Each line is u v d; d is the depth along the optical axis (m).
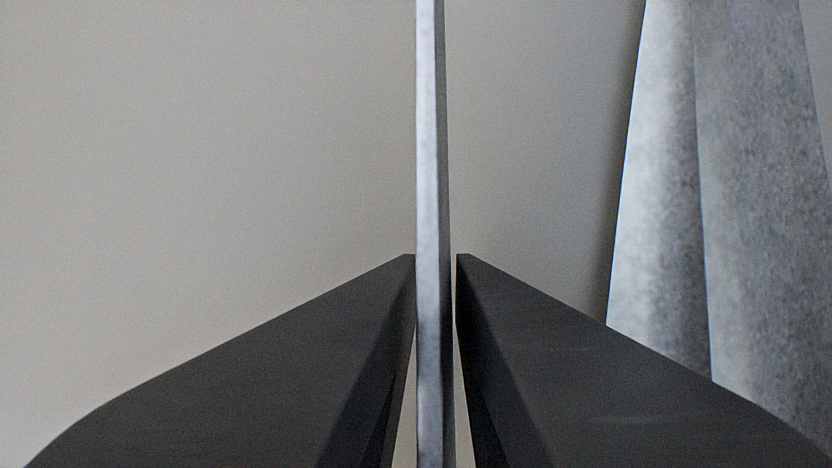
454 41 0.156
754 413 0.091
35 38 0.157
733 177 0.137
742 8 0.139
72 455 0.083
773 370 0.139
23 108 0.158
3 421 0.161
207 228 0.159
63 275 0.160
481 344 0.122
